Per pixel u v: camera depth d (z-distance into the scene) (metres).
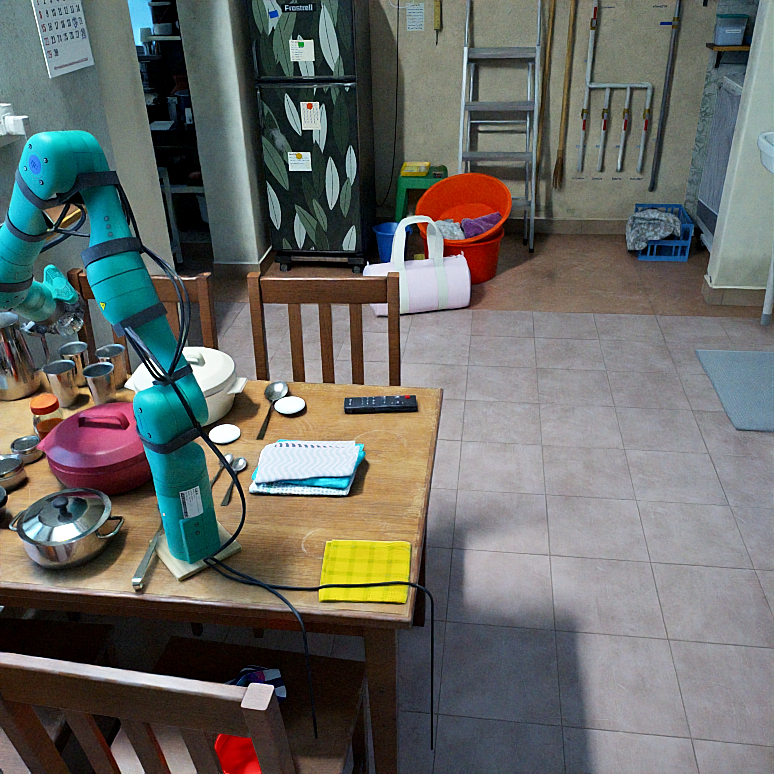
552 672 2.050
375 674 1.369
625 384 3.341
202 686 0.943
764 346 3.607
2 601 1.430
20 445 1.653
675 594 2.278
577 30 4.432
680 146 4.675
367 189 4.482
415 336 3.799
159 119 4.728
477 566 2.403
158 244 3.100
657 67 4.473
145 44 4.793
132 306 1.199
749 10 4.264
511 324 3.886
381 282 2.065
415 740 1.888
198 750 1.030
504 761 1.833
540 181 4.892
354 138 4.108
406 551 1.370
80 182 1.178
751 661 2.062
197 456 1.286
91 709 0.993
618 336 3.738
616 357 3.554
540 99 4.646
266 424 1.746
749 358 3.491
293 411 1.770
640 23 4.371
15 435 1.747
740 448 2.907
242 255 4.439
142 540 1.426
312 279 2.074
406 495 1.519
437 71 4.644
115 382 1.901
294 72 3.979
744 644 2.112
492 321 3.922
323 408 1.810
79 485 1.510
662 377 3.384
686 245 4.506
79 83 2.463
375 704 1.412
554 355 3.588
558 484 2.748
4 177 2.106
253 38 3.922
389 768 1.510
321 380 3.446
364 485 1.551
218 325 3.973
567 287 4.271
